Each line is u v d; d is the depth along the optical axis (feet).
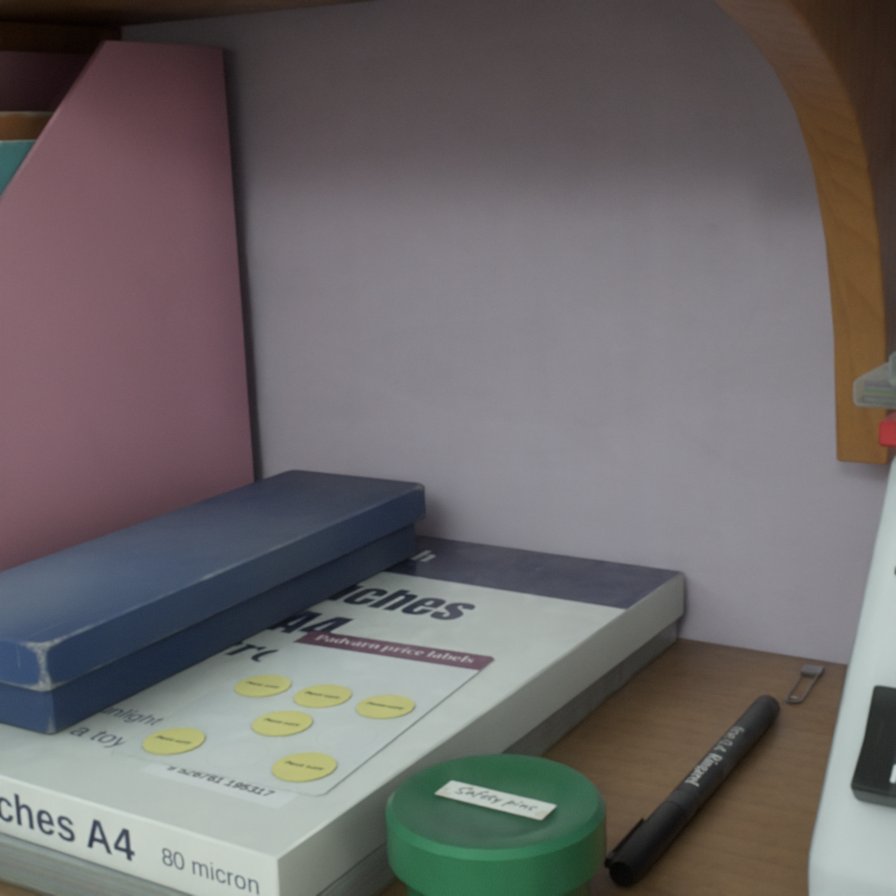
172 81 2.129
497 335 2.121
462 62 2.058
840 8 1.437
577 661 1.729
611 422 2.051
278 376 2.358
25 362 1.927
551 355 2.080
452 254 2.133
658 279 1.968
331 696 1.589
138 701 1.607
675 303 1.962
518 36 2.003
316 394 2.324
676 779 1.608
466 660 1.686
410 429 2.240
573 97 1.978
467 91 2.063
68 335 1.990
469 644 1.744
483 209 2.090
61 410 1.990
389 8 2.103
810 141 1.570
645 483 2.043
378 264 2.207
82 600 1.623
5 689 1.542
